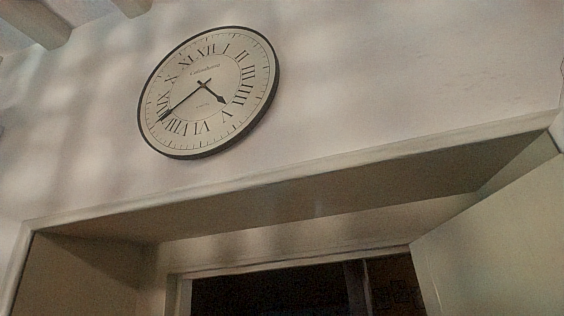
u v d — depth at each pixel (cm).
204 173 53.5
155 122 59.7
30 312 56.6
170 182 55.0
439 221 66.9
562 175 19.1
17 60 97.6
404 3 55.9
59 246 64.6
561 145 36.8
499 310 30.2
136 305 81.3
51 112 77.8
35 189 66.4
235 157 52.8
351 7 59.8
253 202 56.9
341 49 55.9
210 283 292.7
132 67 74.9
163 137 57.8
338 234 72.7
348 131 48.0
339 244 71.0
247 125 51.7
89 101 74.5
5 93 90.4
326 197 58.7
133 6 82.0
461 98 44.5
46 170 68.1
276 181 47.1
